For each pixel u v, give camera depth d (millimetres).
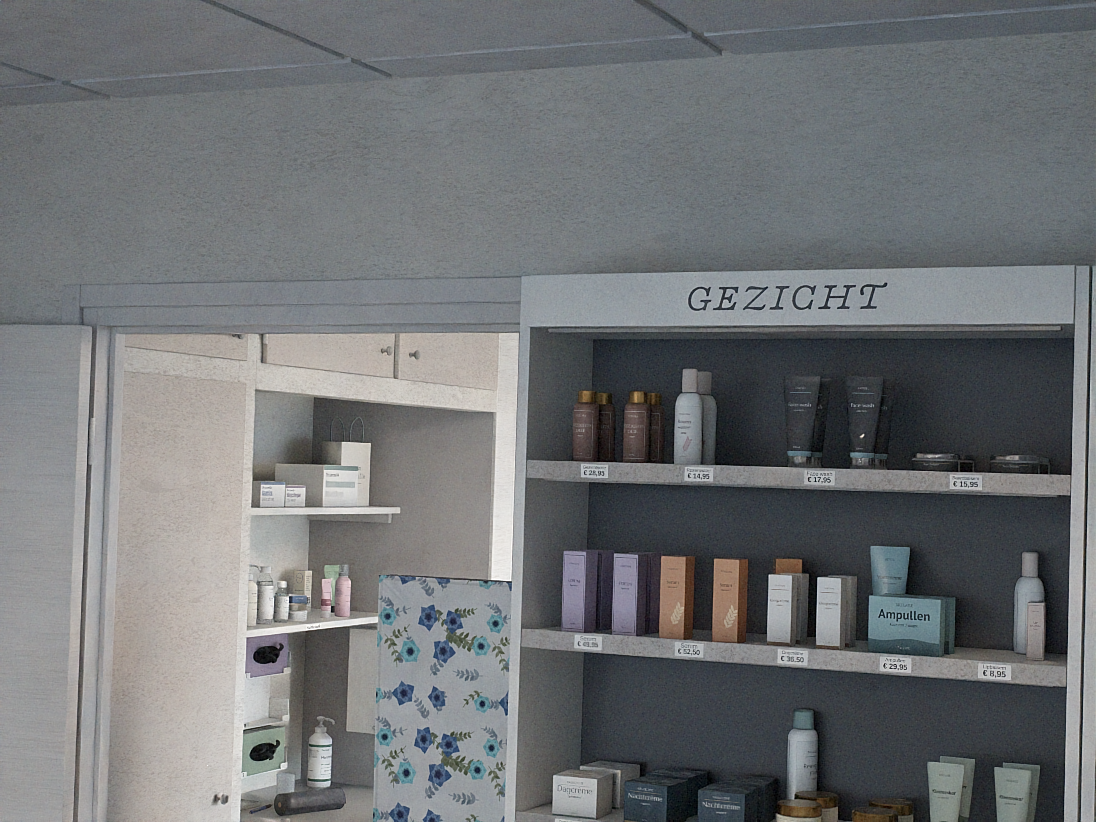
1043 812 2800
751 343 3024
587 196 3199
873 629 2721
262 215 3476
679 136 3133
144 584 3999
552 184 3228
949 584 2873
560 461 2889
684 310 2802
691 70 3129
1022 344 2842
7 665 3588
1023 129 2893
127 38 3112
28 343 3603
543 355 2965
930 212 2949
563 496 3041
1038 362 2831
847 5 2752
